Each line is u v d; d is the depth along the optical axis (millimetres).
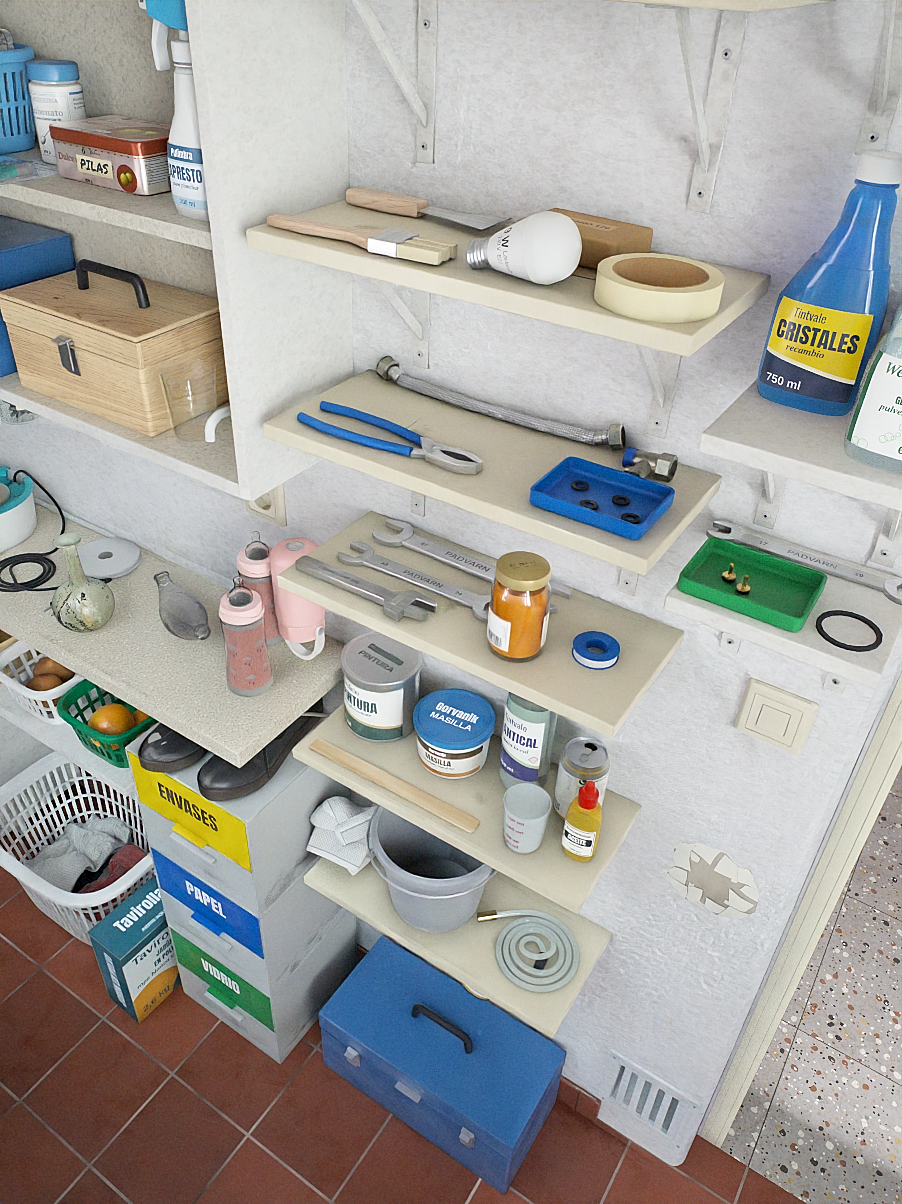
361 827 1508
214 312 1208
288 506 1397
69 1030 1869
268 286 1005
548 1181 1673
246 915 1563
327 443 1001
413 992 1758
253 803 1422
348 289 1123
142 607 1539
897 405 701
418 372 1133
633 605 1122
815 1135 1753
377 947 1832
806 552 948
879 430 718
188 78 911
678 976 1421
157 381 1168
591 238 822
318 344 1112
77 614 1437
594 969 1536
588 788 1132
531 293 781
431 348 1105
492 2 870
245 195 932
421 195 1012
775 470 758
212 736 1304
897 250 783
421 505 1234
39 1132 1712
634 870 1358
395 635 1087
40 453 1725
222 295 967
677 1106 1586
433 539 1240
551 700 993
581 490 927
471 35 896
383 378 1136
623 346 965
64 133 1079
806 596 880
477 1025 1709
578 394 1023
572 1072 1736
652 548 853
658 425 980
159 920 1814
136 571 1622
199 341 1204
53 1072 1801
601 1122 1759
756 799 1162
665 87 822
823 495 923
